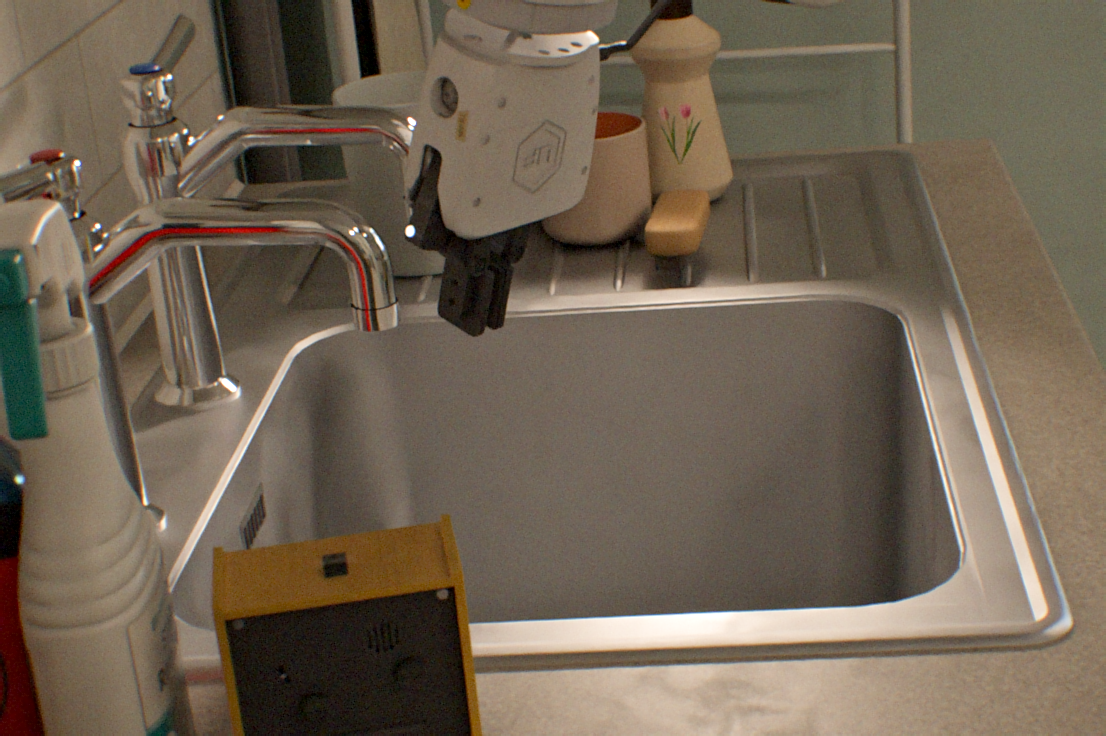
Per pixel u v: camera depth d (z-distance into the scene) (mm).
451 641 758
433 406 1326
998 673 842
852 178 1536
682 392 1311
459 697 767
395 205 1375
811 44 2189
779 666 863
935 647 865
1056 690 826
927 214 1413
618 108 2229
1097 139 2208
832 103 2212
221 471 1101
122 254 972
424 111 1020
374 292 974
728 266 1369
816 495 1328
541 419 1323
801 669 859
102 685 728
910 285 1285
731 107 2220
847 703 830
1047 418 1080
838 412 1305
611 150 1393
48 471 722
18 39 1166
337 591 741
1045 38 2170
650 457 1327
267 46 1641
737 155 1608
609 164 1396
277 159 1672
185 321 1174
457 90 1000
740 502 1333
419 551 766
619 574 1356
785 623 892
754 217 1466
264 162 1669
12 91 1151
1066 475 1013
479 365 1314
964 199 1451
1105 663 843
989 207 1429
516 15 974
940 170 1523
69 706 729
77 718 731
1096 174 2223
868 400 1290
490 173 1019
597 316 1298
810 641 873
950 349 1178
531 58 996
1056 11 2159
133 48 1386
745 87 2211
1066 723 803
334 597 738
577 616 1369
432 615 752
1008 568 922
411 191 1052
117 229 975
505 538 1353
